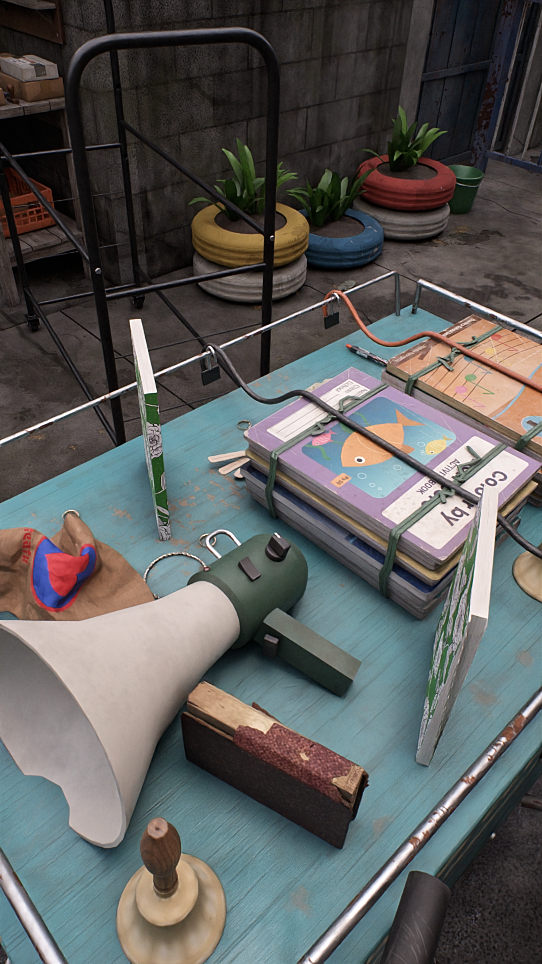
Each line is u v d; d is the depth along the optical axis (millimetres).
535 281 3467
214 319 3068
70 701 608
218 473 891
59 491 855
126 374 2714
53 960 435
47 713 603
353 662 645
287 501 780
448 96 4274
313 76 3393
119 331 2962
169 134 3008
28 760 593
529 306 3260
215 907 507
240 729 525
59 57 2791
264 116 3313
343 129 3723
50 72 2713
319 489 745
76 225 3214
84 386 2266
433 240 3818
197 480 879
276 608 662
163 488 745
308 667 650
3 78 2768
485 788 592
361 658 687
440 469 755
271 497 811
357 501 712
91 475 880
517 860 1412
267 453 774
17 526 808
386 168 3782
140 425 2469
